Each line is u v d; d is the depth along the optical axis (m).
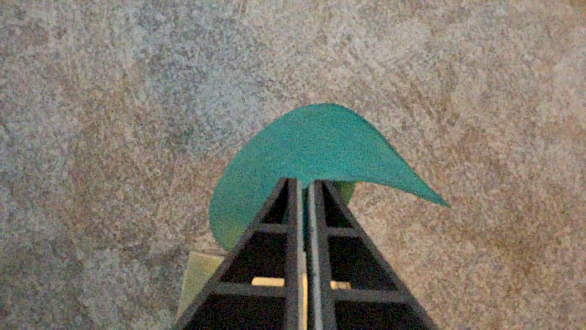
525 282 0.531
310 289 0.074
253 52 0.504
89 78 0.497
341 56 0.508
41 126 0.498
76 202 0.504
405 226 0.521
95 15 0.494
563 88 0.521
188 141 0.506
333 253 0.081
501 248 0.528
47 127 0.498
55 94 0.496
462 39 0.513
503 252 0.528
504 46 0.516
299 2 0.503
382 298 0.065
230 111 0.506
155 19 0.497
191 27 0.499
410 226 0.522
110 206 0.505
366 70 0.510
